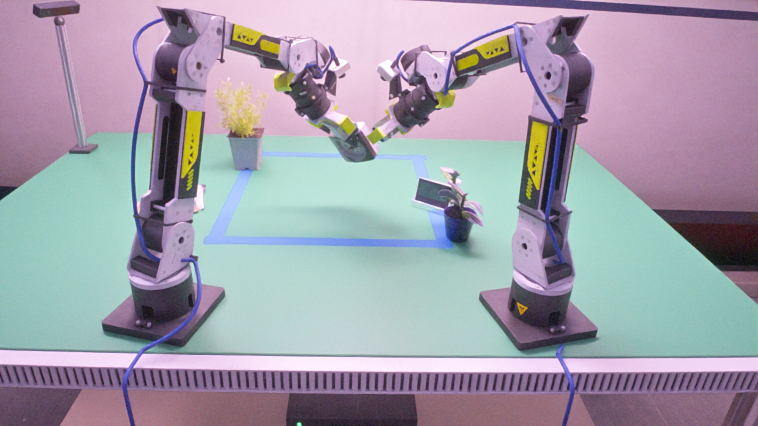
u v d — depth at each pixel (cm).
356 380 78.2
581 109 75.5
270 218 119.7
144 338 81.4
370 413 143.0
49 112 215.0
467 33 195.7
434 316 89.2
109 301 89.9
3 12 194.4
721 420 188.2
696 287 99.2
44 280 94.8
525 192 81.6
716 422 187.3
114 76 205.4
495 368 78.7
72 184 133.2
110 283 94.7
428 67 95.1
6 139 224.5
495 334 85.3
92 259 101.7
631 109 210.6
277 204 126.3
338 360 79.3
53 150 227.0
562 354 81.4
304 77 101.5
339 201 128.9
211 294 90.1
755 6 191.6
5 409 182.7
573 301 94.1
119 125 217.4
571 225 121.1
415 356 80.4
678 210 245.4
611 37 196.6
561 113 73.4
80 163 146.1
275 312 88.8
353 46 198.1
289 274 99.3
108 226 113.9
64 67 144.2
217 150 158.5
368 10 192.1
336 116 105.4
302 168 147.5
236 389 78.6
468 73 92.0
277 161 151.8
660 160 224.4
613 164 225.8
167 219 79.4
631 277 101.8
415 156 158.8
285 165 149.2
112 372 76.8
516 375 78.5
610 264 106.0
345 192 133.8
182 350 79.6
